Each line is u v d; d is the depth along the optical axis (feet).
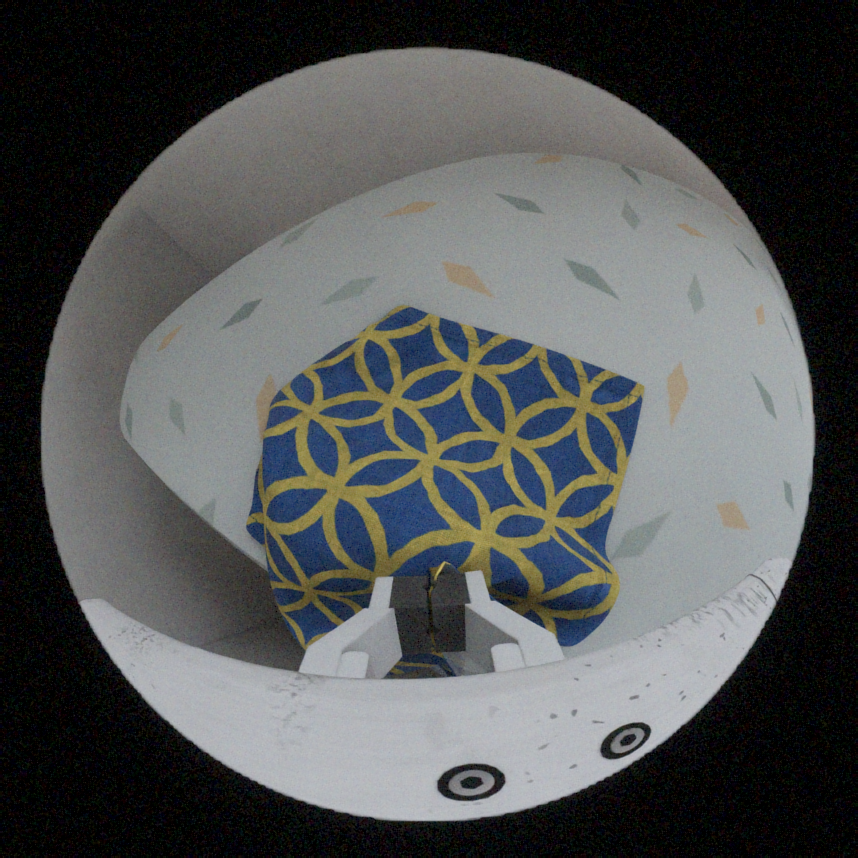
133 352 1.098
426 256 0.611
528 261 0.573
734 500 0.408
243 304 0.671
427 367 0.550
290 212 1.254
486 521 0.381
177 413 0.637
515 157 0.662
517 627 0.209
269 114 0.645
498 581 0.357
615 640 0.404
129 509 1.063
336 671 0.174
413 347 0.556
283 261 0.680
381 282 0.612
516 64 0.415
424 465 0.436
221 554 1.703
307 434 0.445
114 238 0.710
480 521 0.377
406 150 0.973
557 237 0.578
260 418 0.588
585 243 0.566
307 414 0.470
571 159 0.640
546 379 0.513
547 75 0.445
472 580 0.282
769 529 0.365
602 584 0.348
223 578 1.679
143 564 1.084
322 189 1.146
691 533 0.418
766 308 0.454
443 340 0.556
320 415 0.481
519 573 0.353
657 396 0.479
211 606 1.513
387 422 0.510
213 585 1.576
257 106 0.558
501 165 0.658
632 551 0.434
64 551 0.494
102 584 0.748
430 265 0.604
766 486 0.390
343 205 0.697
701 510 0.422
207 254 1.408
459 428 0.507
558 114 0.691
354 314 0.604
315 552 0.390
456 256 0.600
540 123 0.768
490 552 0.356
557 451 0.486
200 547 1.533
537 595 0.365
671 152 0.604
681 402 0.468
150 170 0.545
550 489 0.471
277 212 1.238
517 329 0.545
